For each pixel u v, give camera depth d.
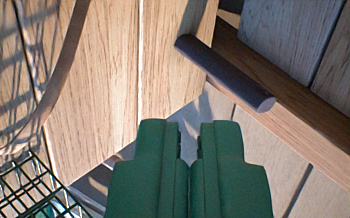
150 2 0.499
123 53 0.520
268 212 0.100
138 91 0.593
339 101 0.595
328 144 0.584
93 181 1.582
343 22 0.533
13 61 0.417
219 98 0.841
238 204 0.101
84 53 0.475
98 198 1.641
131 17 0.492
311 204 0.790
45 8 0.406
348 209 0.736
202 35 0.613
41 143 0.515
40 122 0.398
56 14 0.419
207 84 0.842
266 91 0.542
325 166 0.608
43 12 0.407
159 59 0.577
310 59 0.595
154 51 0.559
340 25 0.538
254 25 0.636
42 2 0.400
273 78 0.634
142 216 0.097
